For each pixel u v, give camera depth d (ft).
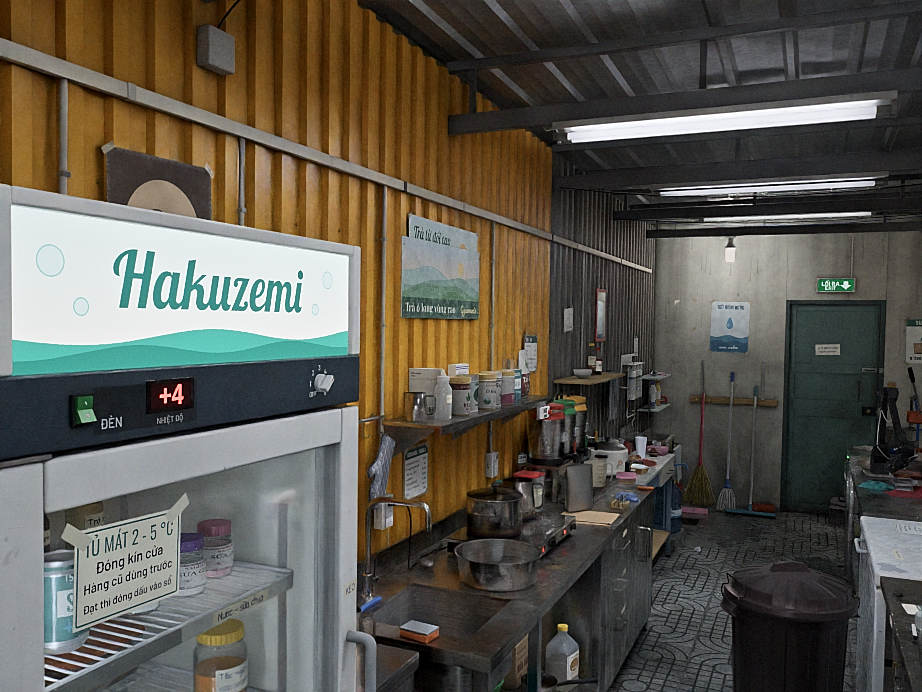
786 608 10.385
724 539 21.602
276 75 7.716
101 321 2.742
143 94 6.035
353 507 4.239
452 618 9.125
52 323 2.565
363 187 9.245
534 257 14.875
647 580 14.647
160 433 2.963
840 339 24.229
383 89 9.571
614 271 20.919
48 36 5.438
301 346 3.826
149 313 2.940
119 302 2.811
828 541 21.552
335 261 4.078
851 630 15.257
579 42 10.567
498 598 8.883
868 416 23.959
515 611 8.445
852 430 24.166
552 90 12.634
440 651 7.471
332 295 4.061
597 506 13.337
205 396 3.171
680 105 9.947
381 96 9.576
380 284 9.662
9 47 5.025
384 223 9.541
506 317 13.789
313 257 3.897
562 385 16.847
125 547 2.868
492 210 12.981
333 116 8.545
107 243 2.756
